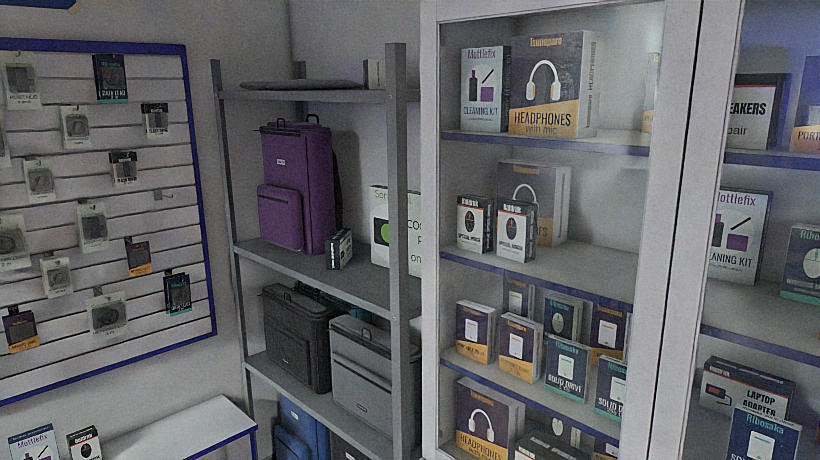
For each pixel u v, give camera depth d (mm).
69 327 1827
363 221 2107
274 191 1956
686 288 914
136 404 2054
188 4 1925
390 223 1404
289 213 1909
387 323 2119
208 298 2157
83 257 1818
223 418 2129
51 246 1748
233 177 2161
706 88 836
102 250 1855
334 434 2053
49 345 1795
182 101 1962
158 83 1884
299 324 1988
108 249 1868
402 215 1389
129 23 1807
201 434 2032
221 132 1997
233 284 2172
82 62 1716
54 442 1771
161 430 2059
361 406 1786
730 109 823
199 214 2067
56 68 1671
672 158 891
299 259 1927
